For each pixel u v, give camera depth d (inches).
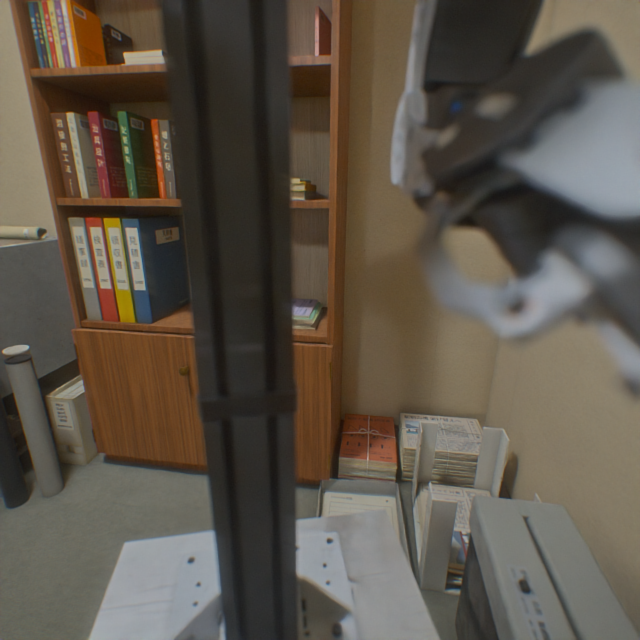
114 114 49.74
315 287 52.71
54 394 51.22
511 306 3.32
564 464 32.67
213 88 7.34
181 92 7.28
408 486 49.15
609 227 3.00
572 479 31.27
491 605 23.85
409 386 55.88
